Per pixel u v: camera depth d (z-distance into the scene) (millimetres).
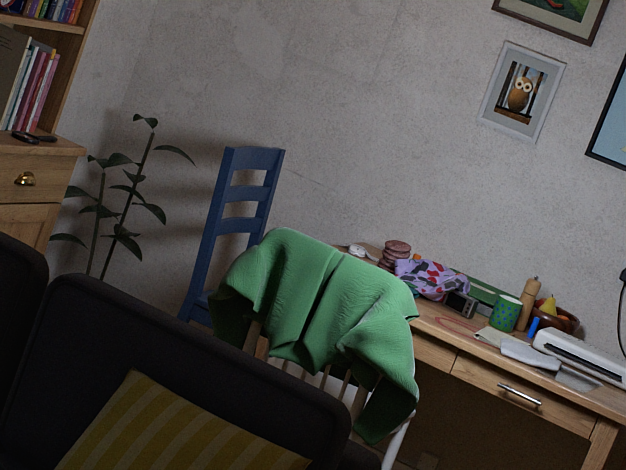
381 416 4473
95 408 3303
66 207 5947
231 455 3047
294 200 5711
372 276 4394
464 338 4687
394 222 5560
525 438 5394
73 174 5895
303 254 4468
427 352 4755
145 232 5961
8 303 3404
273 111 5733
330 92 5642
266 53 5737
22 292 3400
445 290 4948
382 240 5580
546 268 5346
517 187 5378
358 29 5591
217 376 3191
